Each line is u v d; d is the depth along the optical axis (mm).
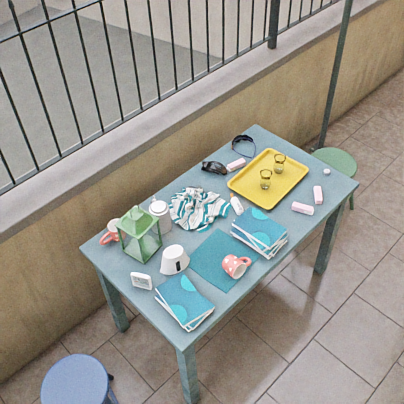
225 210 2090
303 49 2728
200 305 1717
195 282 1840
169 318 1734
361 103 3868
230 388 2270
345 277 2692
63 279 2244
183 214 2073
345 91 3562
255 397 2235
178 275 1812
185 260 1860
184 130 2331
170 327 1708
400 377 2271
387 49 3752
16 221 1816
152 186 2381
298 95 3028
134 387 2289
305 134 3430
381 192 3152
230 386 2277
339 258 2786
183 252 1829
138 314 2572
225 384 2285
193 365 1901
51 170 2014
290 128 3195
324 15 2961
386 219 2984
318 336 2444
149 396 2256
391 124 3662
